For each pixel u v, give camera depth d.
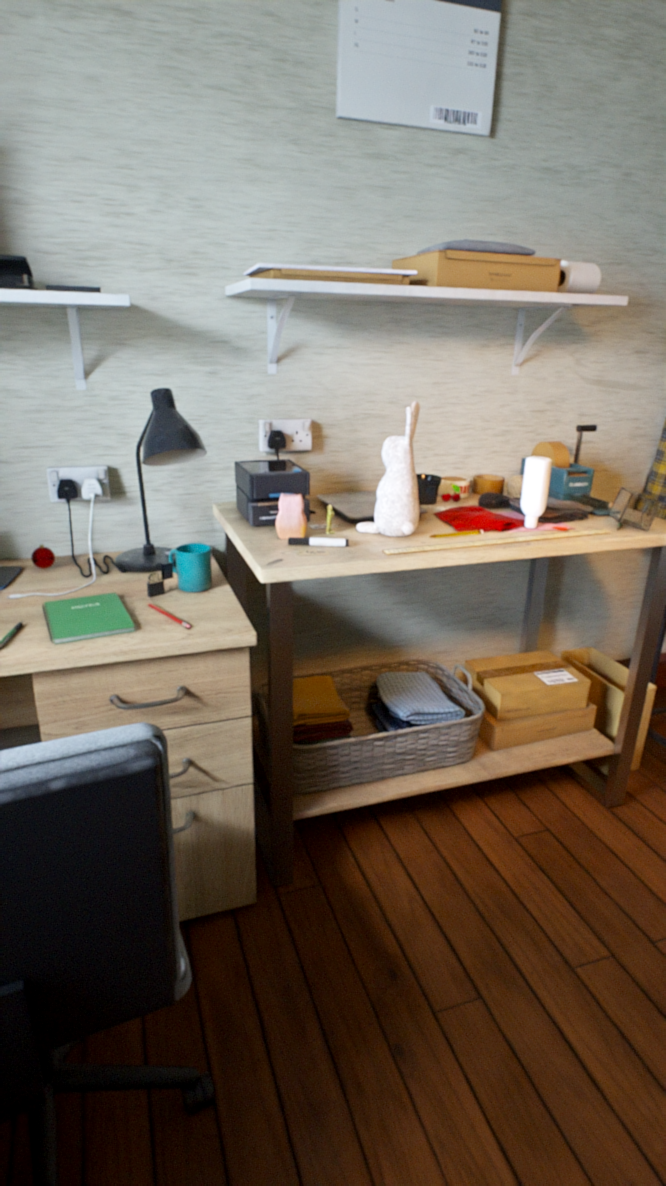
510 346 2.009
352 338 1.849
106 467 1.726
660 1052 1.309
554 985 1.441
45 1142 1.048
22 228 1.524
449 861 1.779
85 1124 1.170
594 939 1.555
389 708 1.875
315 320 1.801
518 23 1.711
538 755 1.897
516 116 1.788
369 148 1.699
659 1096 1.232
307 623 2.109
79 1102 1.203
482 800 2.026
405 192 1.763
